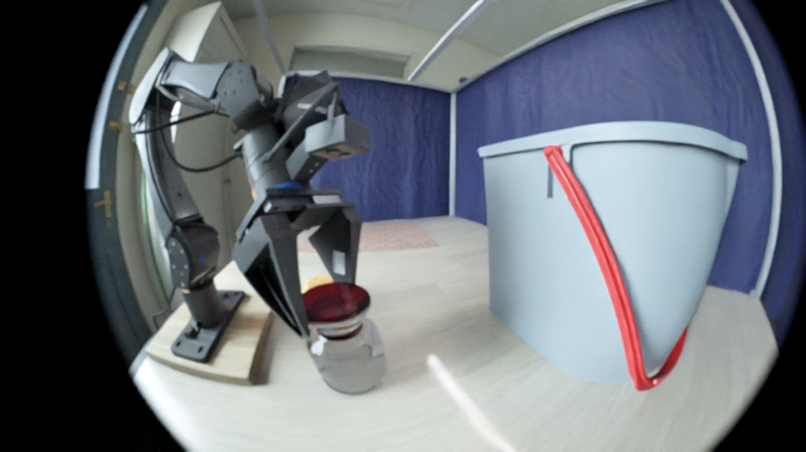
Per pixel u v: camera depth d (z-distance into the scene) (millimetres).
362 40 1182
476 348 223
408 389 154
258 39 764
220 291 191
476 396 146
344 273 198
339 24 1065
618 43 354
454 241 720
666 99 286
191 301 97
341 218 197
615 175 128
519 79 737
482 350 219
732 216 153
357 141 149
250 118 135
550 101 623
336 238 198
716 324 91
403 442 88
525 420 108
